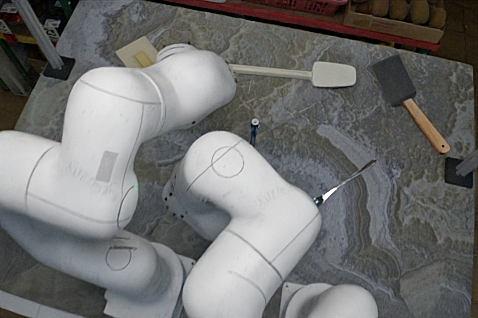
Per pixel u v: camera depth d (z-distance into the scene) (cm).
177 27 104.7
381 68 95.9
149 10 106.9
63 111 94.4
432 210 85.7
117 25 104.8
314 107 95.5
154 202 85.8
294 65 100.3
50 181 36.8
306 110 95.2
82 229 37.3
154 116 39.5
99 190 36.3
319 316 52.1
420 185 87.9
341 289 54.0
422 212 85.5
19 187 37.1
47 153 38.3
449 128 93.7
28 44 188.6
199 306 38.1
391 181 88.3
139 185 87.3
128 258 53.5
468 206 86.1
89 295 78.1
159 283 63.9
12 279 79.0
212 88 47.6
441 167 89.7
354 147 91.4
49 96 96.0
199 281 38.9
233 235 40.7
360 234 83.5
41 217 37.9
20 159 37.6
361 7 113.8
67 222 37.2
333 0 109.5
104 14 106.2
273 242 39.7
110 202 36.9
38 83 97.5
